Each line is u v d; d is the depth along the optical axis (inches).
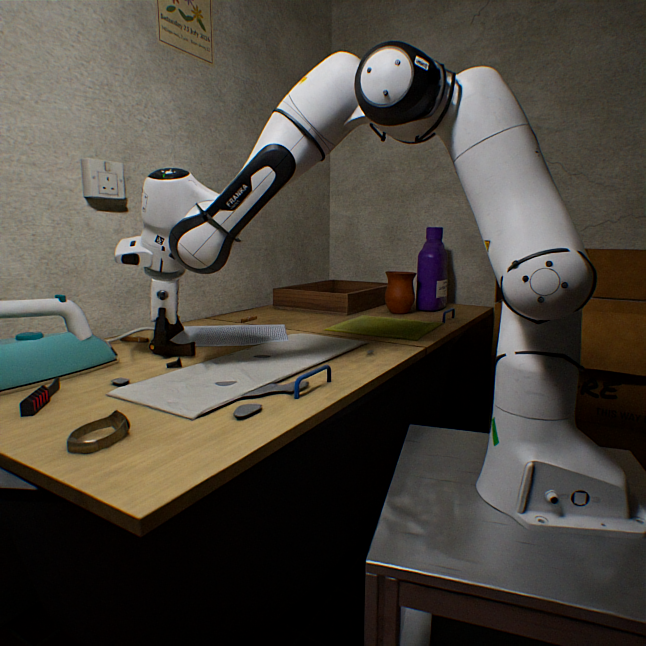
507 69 63.55
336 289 77.81
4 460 21.46
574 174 61.35
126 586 25.76
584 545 23.16
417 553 22.43
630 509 24.69
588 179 60.63
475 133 23.85
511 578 20.86
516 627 20.41
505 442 25.97
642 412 49.86
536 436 24.91
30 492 20.29
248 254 63.50
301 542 32.48
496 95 23.60
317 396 29.44
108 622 27.15
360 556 49.31
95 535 24.43
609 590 20.29
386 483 44.04
